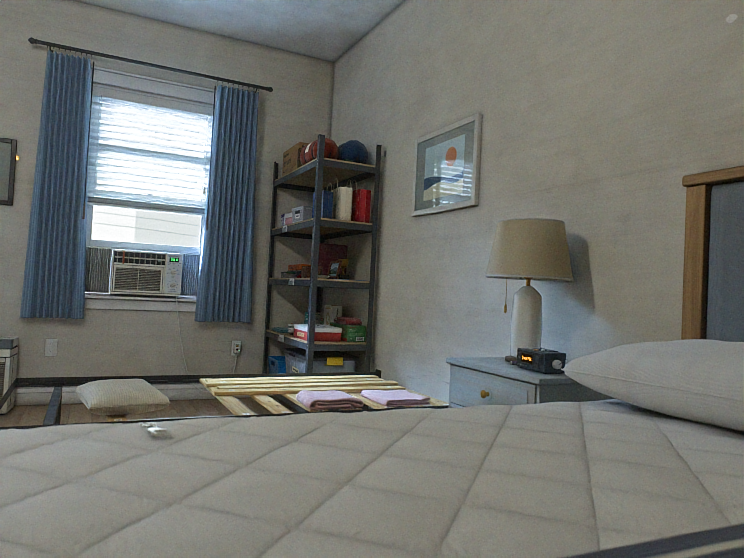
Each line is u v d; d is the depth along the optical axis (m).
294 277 4.133
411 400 2.601
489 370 2.008
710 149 1.793
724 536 0.602
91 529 0.564
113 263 3.974
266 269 4.492
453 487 0.742
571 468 0.849
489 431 1.062
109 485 0.689
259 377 3.171
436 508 0.667
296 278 3.848
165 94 4.150
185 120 4.280
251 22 4.101
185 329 4.223
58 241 3.780
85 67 3.822
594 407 1.367
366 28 4.103
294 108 4.598
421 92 3.431
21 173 3.773
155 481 0.703
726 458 0.941
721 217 1.680
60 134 3.766
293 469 0.783
